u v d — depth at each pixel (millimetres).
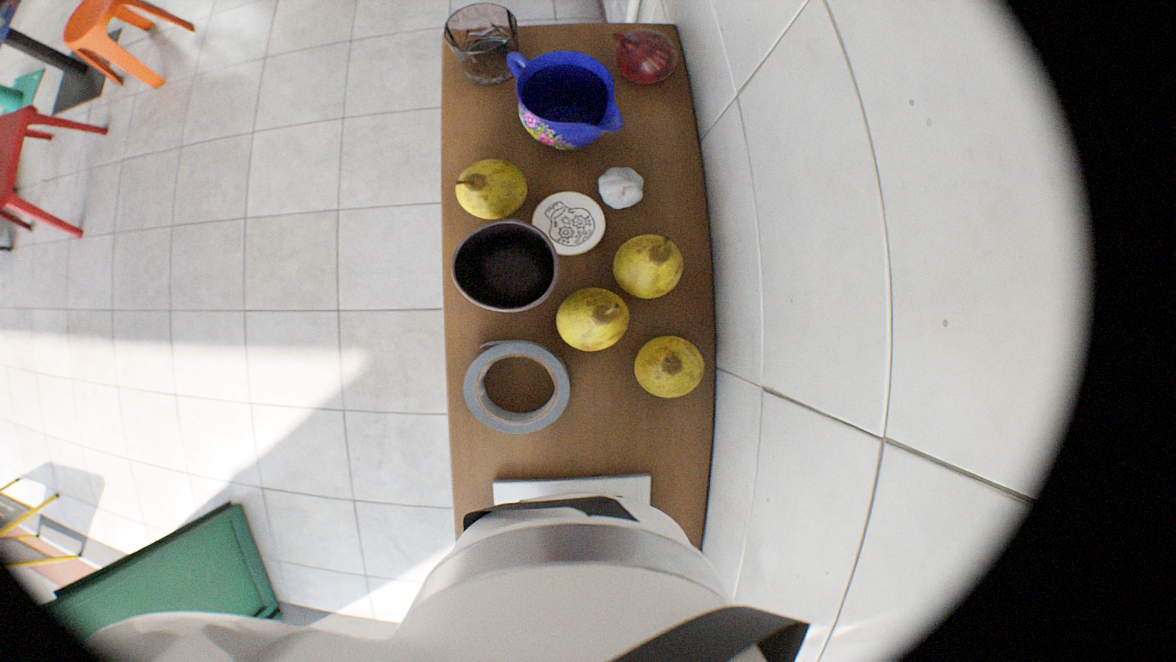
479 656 54
